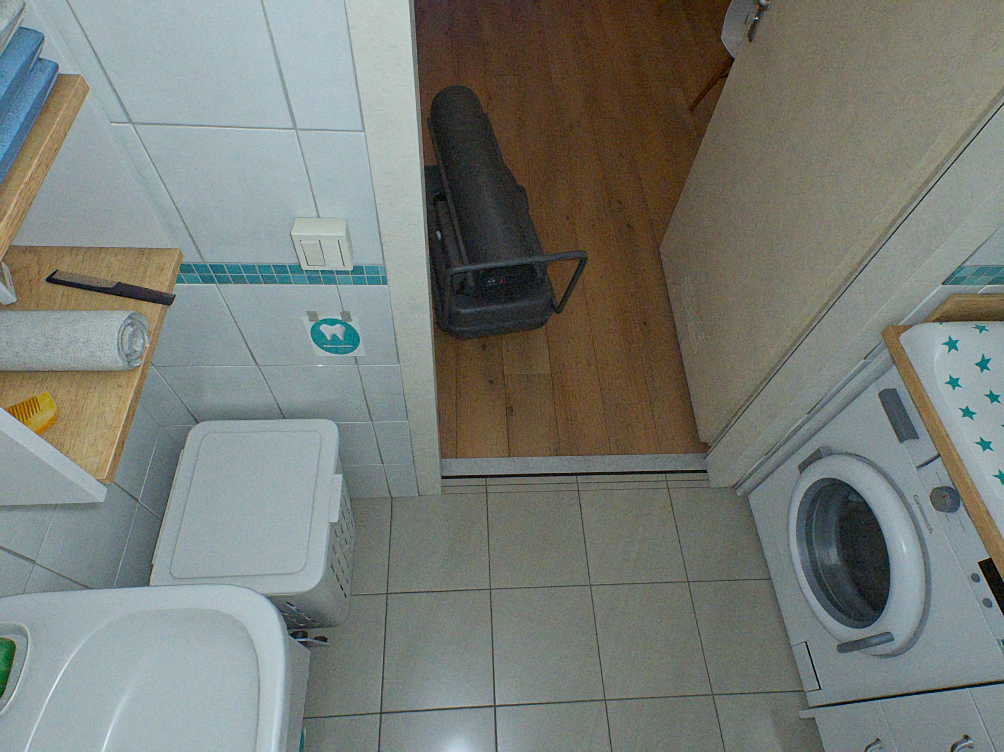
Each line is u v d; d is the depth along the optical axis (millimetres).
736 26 2704
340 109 772
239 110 767
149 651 977
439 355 2206
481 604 1751
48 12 664
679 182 2813
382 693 1616
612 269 2492
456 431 2046
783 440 1700
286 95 755
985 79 978
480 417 2079
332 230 906
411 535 1845
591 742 1589
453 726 1586
